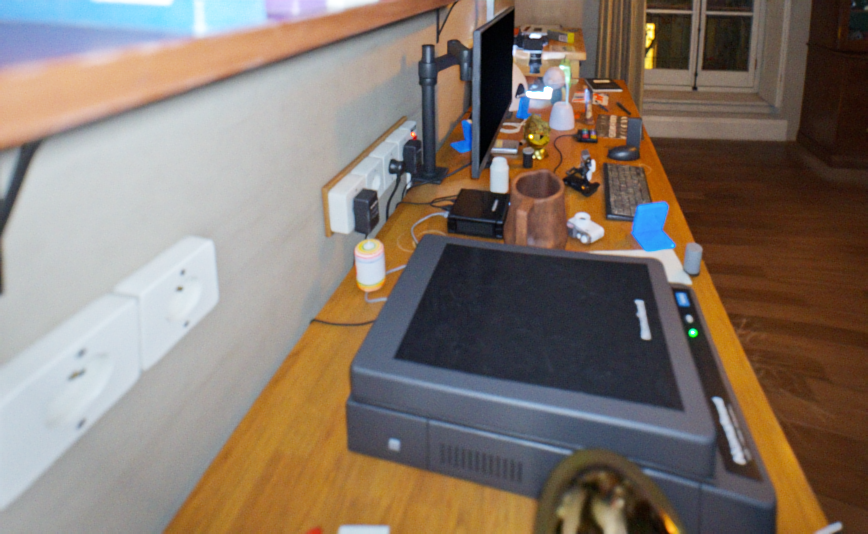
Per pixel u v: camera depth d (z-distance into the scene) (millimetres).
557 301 564
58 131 331
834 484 1007
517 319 531
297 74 672
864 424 1135
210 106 490
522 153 1334
